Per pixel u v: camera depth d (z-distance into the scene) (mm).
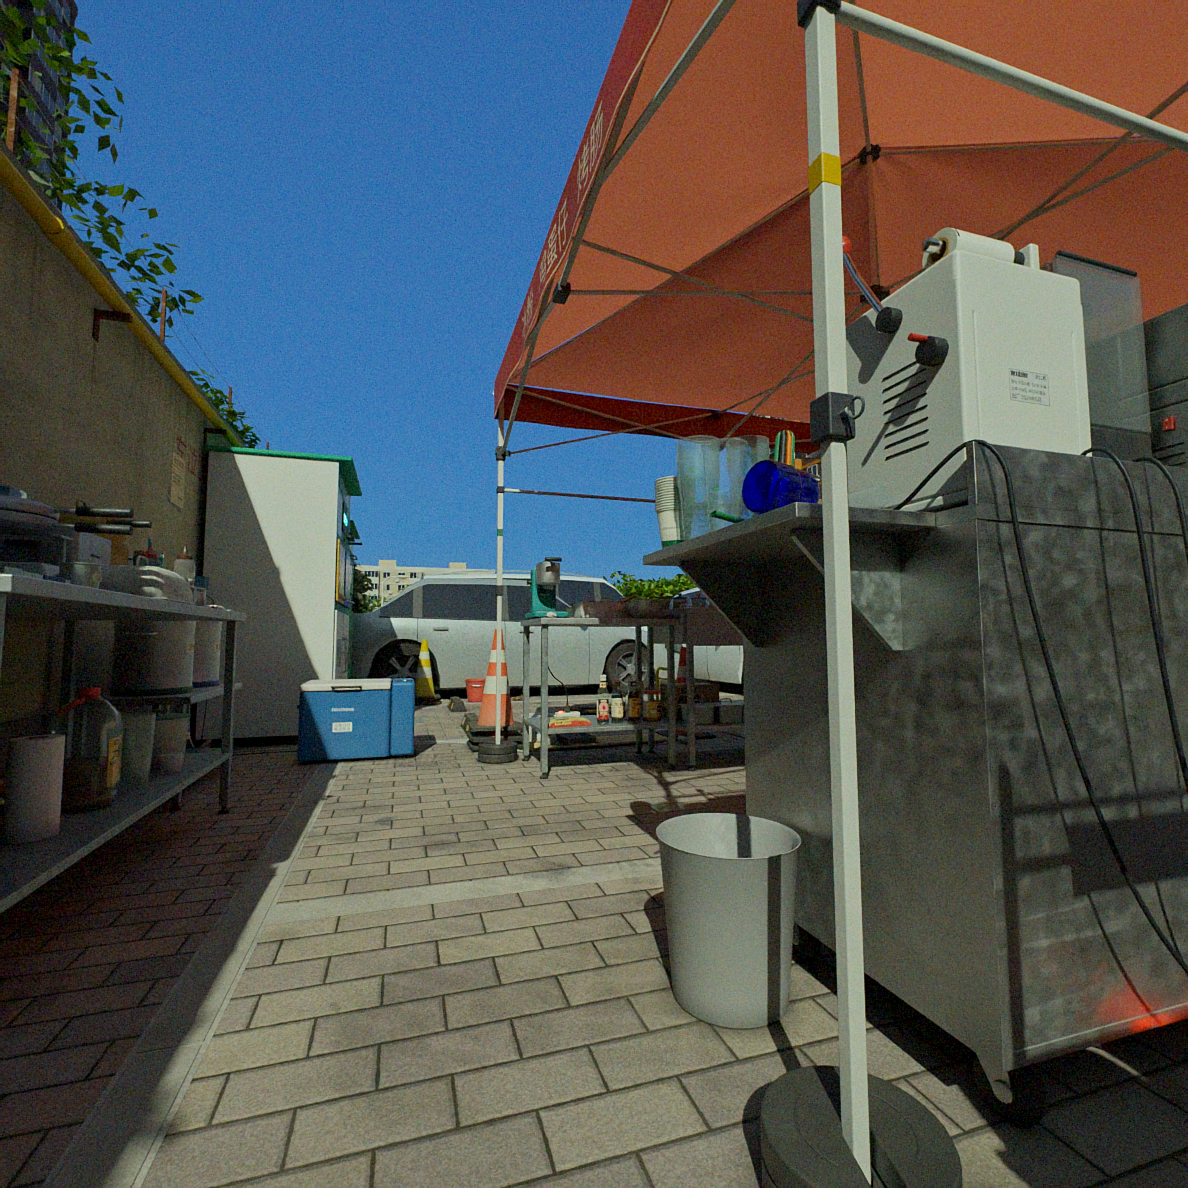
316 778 3020
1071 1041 841
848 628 777
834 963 1289
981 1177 776
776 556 1244
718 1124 862
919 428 980
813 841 1178
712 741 4107
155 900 1610
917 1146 712
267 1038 1050
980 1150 817
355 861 1891
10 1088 934
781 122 2137
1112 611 932
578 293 2269
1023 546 884
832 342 799
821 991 1187
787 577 1275
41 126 4862
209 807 2507
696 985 1096
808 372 3155
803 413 4250
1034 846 849
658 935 1413
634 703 3257
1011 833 838
